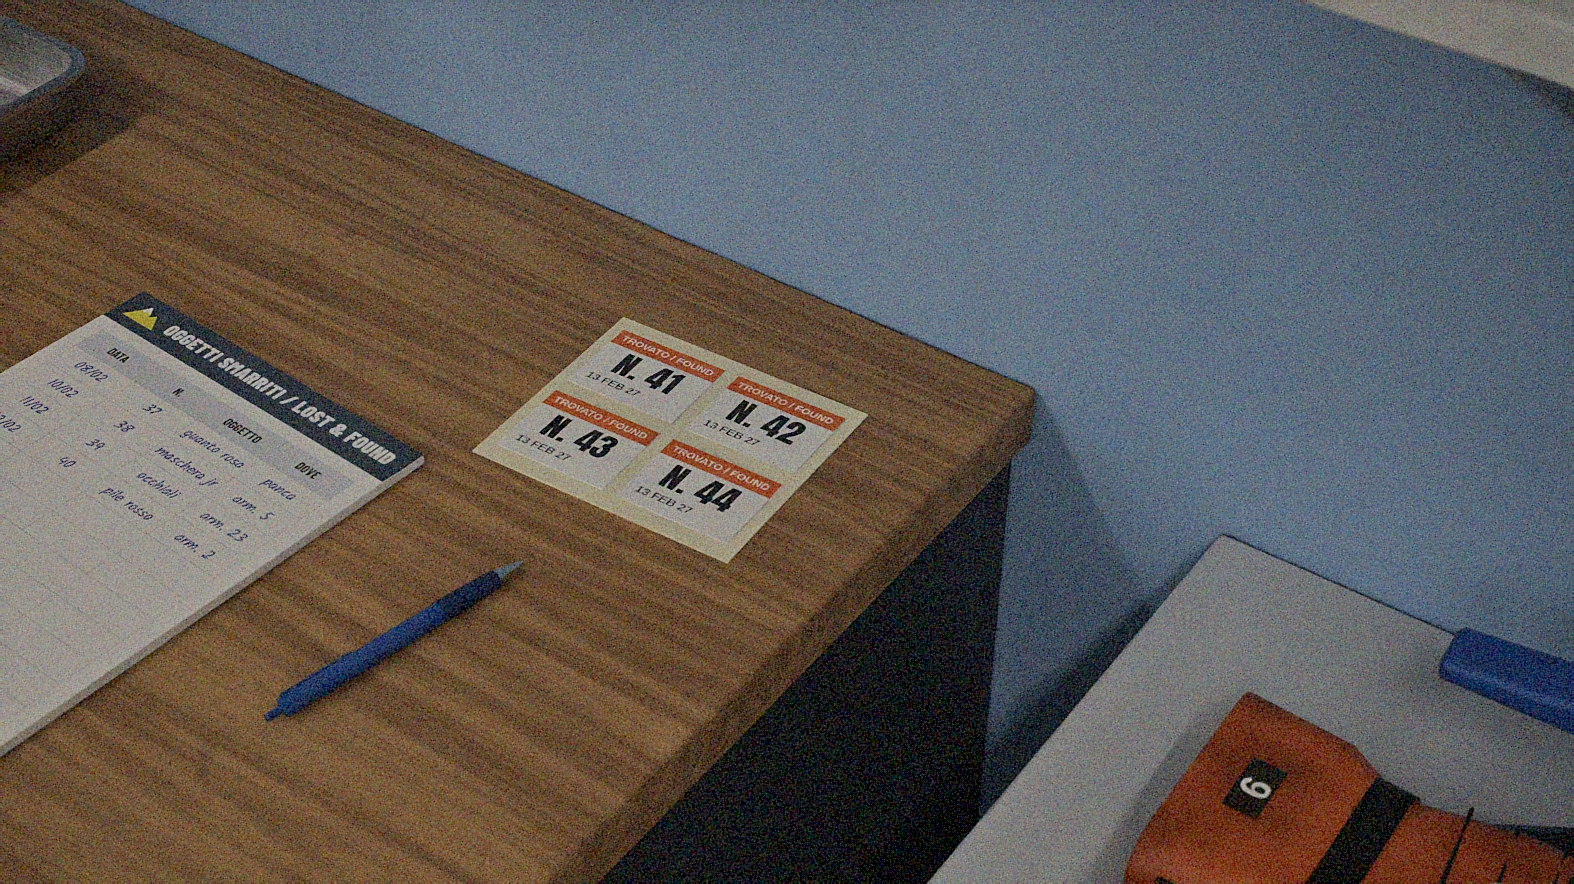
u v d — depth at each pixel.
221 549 1.129
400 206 1.357
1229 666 1.141
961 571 1.274
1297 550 1.194
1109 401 1.215
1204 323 1.152
